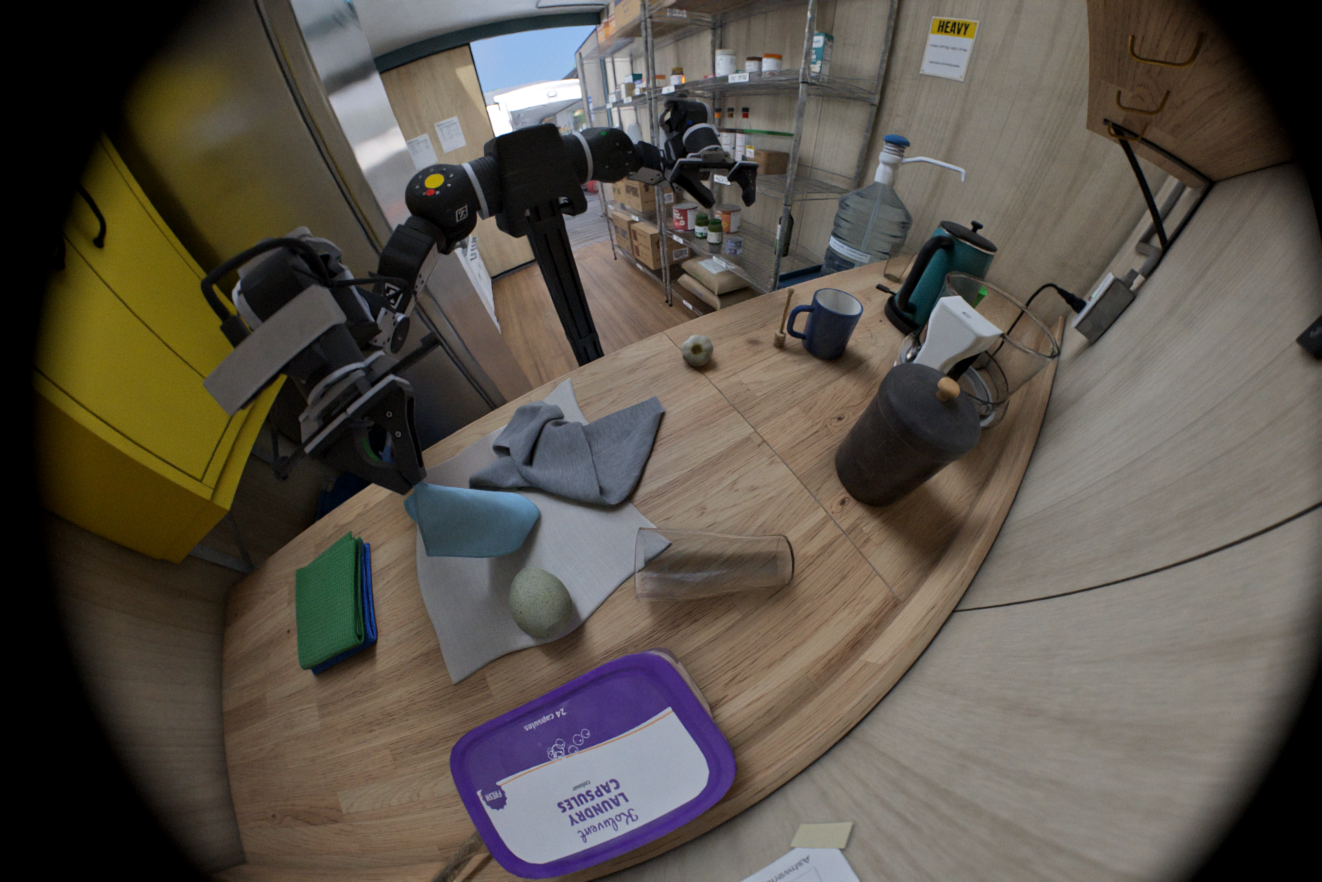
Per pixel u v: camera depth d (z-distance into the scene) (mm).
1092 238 343
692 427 381
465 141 1554
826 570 275
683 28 845
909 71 470
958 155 545
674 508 320
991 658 108
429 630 228
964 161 542
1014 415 384
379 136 344
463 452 363
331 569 222
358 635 188
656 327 1957
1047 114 262
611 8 1060
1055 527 141
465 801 80
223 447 170
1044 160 346
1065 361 342
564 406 405
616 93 1255
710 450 361
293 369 93
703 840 101
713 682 220
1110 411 145
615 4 716
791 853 68
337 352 122
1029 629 99
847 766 113
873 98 604
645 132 1796
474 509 222
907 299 427
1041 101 252
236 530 197
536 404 396
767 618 252
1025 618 108
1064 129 251
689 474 343
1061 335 445
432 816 109
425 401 733
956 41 300
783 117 951
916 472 233
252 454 330
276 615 184
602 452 353
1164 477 60
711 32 809
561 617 216
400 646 212
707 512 316
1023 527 183
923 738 96
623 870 87
